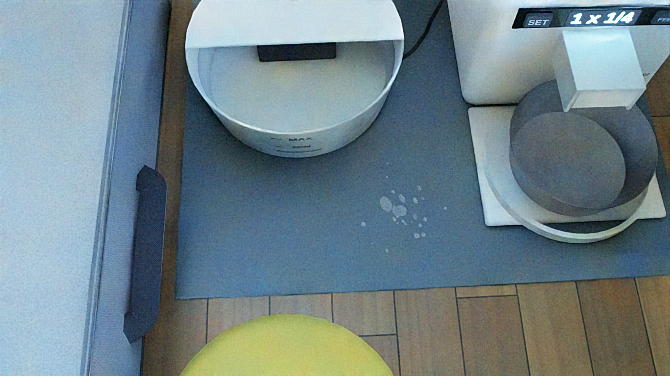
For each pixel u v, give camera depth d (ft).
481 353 1.803
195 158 2.060
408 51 2.230
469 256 1.914
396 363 1.794
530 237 1.938
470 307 1.859
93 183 1.522
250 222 1.965
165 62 2.215
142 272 1.703
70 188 1.501
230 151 2.069
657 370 1.776
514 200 1.947
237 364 1.723
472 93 2.032
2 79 1.618
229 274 1.896
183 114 2.141
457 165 2.042
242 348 1.749
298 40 1.933
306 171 2.037
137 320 1.649
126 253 1.698
